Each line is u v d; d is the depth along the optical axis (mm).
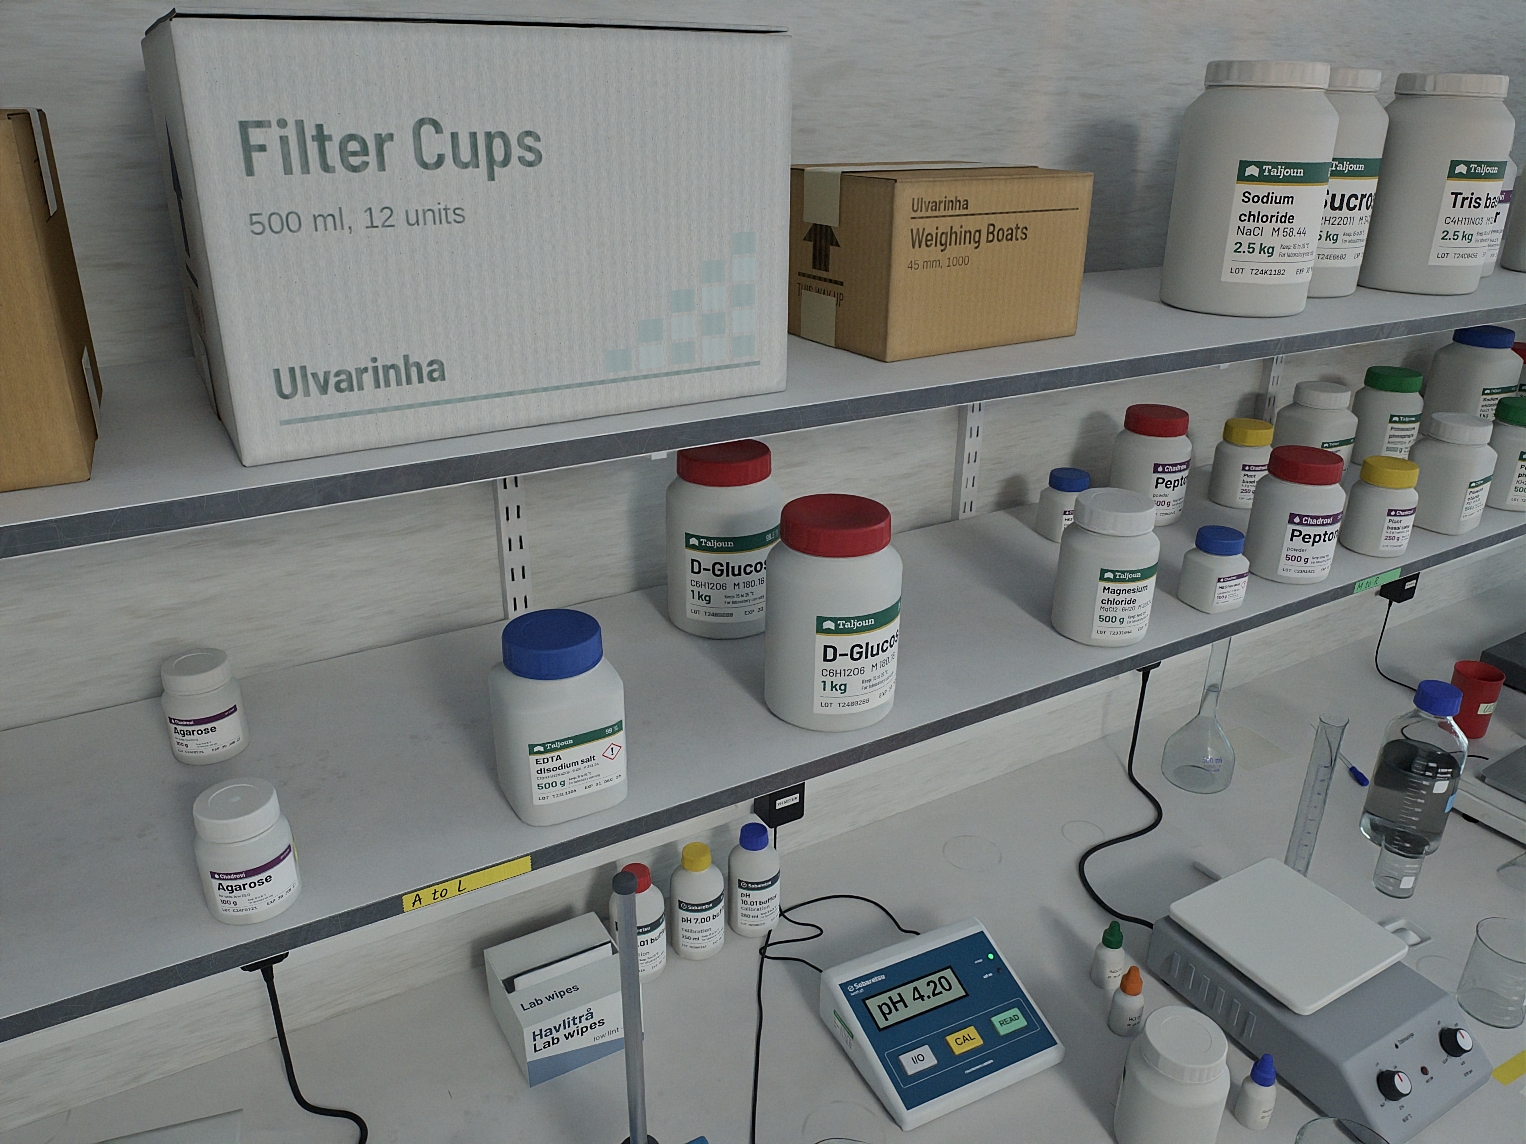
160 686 970
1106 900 1369
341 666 1011
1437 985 1233
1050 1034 1132
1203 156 1056
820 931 1313
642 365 723
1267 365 1604
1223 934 1164
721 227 717
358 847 769
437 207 624
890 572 881
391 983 1204
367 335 629
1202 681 1814
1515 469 1407
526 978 1117
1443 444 1330
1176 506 1356
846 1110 1080
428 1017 1183
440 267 636
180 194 648
